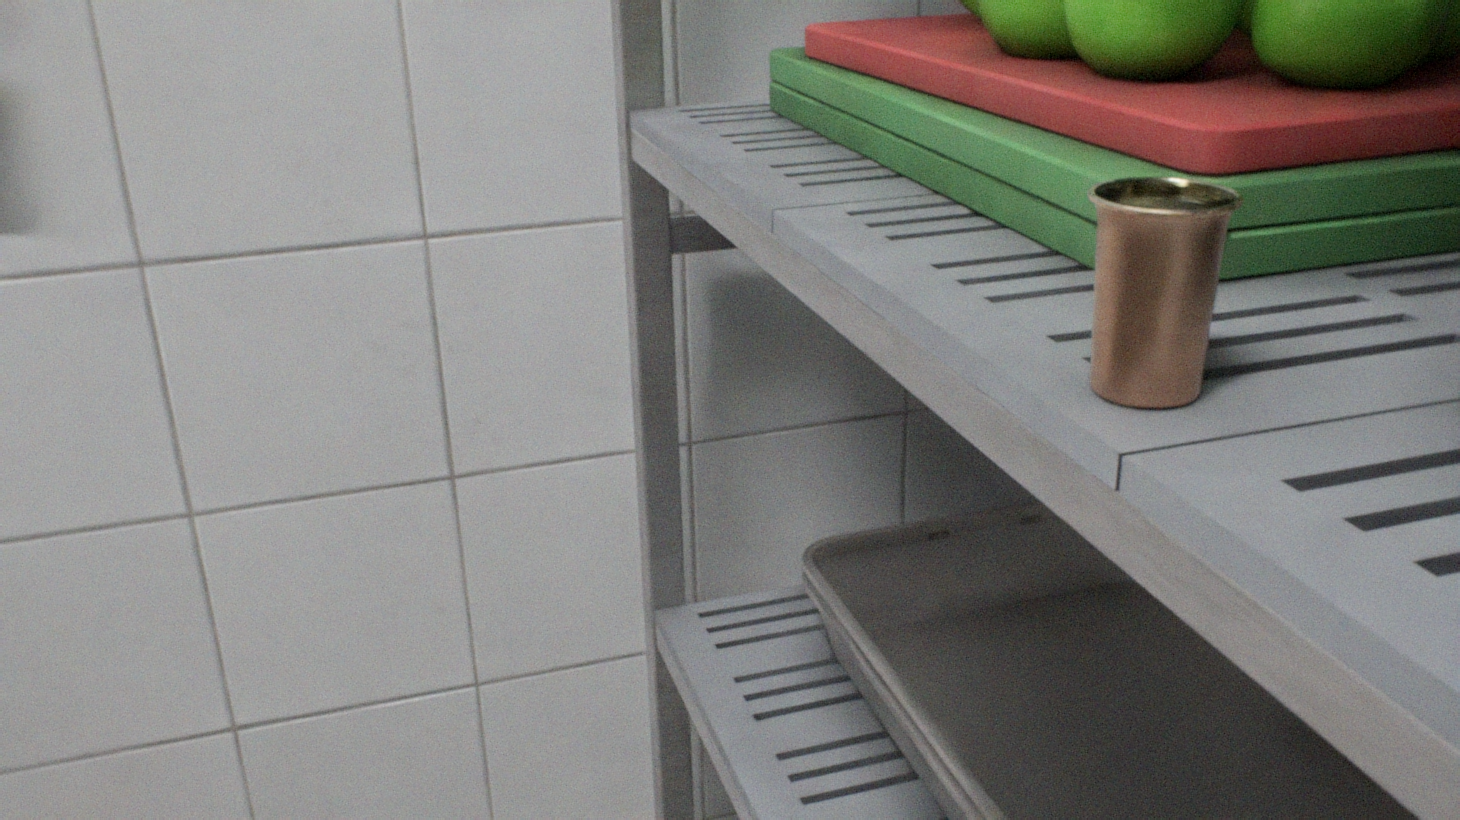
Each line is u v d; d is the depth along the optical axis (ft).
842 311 1.878
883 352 1.753
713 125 2.803
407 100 3.137
